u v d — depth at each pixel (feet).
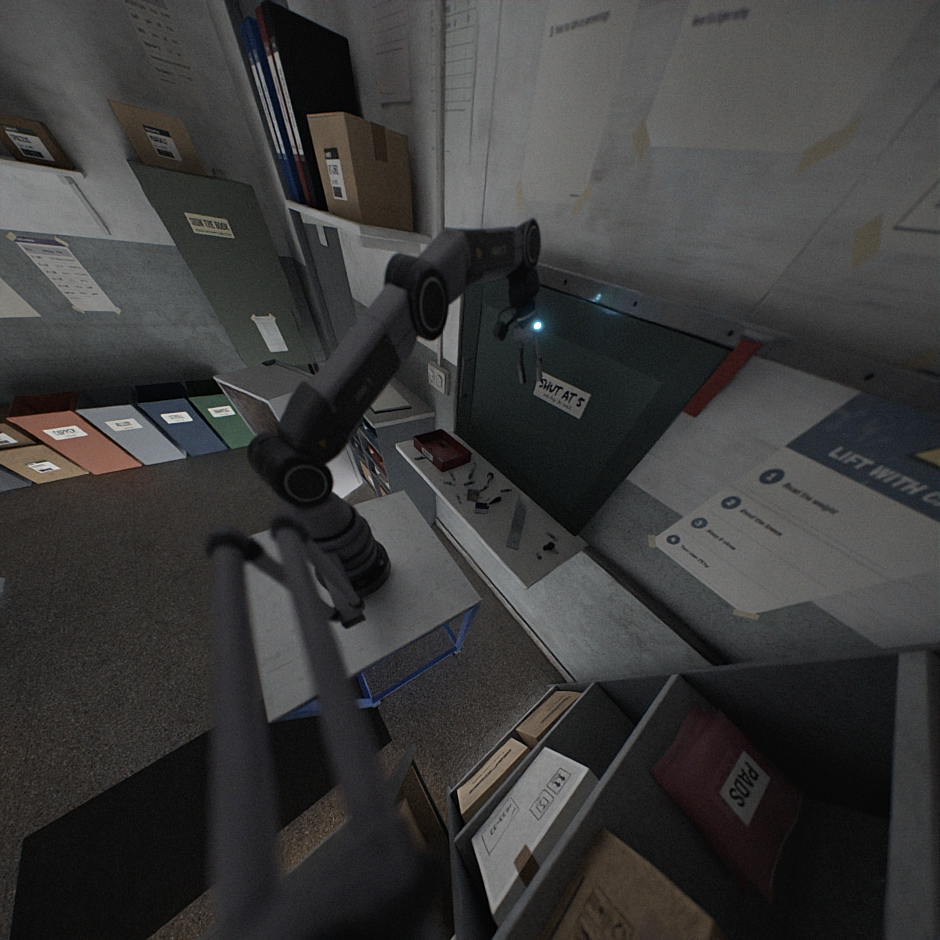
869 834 1.414
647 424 1.731
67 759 3.350
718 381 1.345
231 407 6.768
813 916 1.313
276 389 4.435
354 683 4.287
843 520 1.298
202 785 3.358
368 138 2.036
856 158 0.904
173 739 3.597
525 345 2.200
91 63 3.786
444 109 1.903
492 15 1.472
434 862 0.261
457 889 1.701
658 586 2.329
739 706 1.802
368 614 1.970
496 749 3.704
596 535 2.632
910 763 0.795
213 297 5.274
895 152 0.854
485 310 2.361
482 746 4.015
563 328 1.877
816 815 1.621
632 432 1.830
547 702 4.017
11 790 3.134
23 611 4.296
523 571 2.423
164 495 6.136
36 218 4.312
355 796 0.291
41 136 3.669
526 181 1.707
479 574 5.848
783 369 1.235
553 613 4.067
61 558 4.910
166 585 4.865
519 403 2.549
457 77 1.745
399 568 2.255
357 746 0.326
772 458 1.397
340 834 1.370
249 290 5.479
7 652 3.938
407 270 1.023
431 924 0.234
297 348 6.622
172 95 4.232
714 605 2.009
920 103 0.799
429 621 2.001
